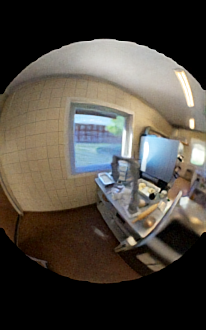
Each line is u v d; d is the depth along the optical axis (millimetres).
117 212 664
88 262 301
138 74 535
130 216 537
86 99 899
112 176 816
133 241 334
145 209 606
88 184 1393
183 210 159
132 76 631
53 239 559
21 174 715
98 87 898
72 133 1083
